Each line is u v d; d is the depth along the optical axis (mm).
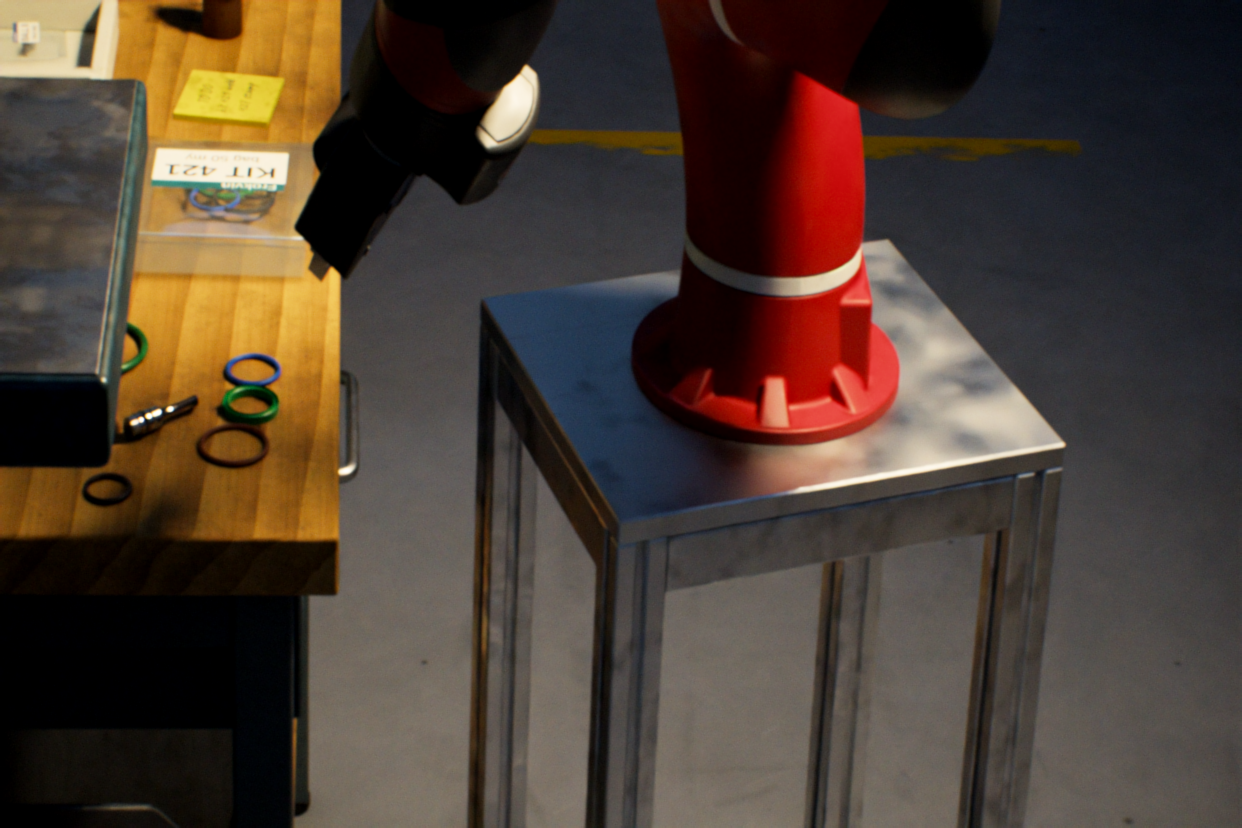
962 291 4367
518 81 1698
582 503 2162
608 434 2182
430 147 1689
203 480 1909
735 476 2145
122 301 1324
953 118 4856
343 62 4891
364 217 1725
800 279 2177
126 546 1854
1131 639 3651
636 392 2235
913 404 2245
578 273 4340
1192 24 5237
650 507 2104
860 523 2169
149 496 1890
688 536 2116
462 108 1664
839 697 2573
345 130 1748
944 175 4681
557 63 4939
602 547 2124
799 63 1990
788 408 2192
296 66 2433
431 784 3330
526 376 2250
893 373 2259
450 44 1615
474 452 3915
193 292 2112
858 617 2558
